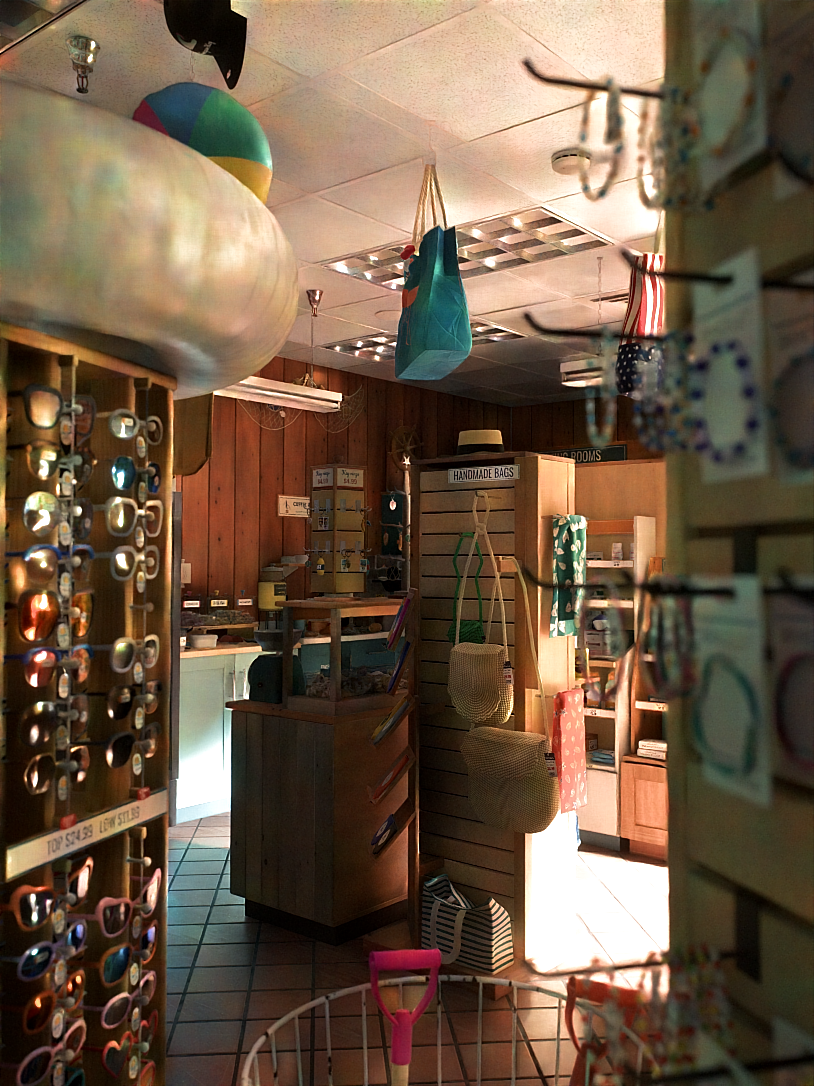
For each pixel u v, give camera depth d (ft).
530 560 10.852
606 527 17.061
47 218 3.340
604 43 8.521
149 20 8.218
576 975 1.939
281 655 12.906
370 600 12.592
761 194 2.034
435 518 11.714
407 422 24.689
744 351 1.550
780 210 1.972
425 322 9.158
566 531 11.166
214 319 4.063
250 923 12.427
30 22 8.294
